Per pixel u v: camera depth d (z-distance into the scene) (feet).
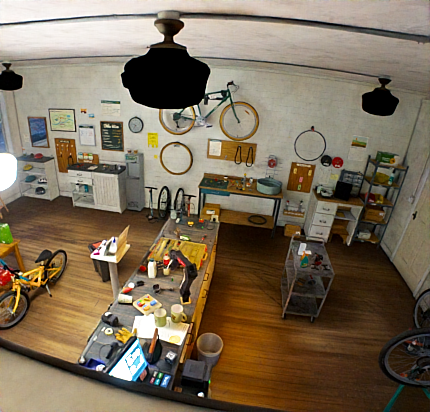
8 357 0.956
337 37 4.208
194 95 3.924
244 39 5.620
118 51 9.249
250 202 17.892
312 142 15.492
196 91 3.911
